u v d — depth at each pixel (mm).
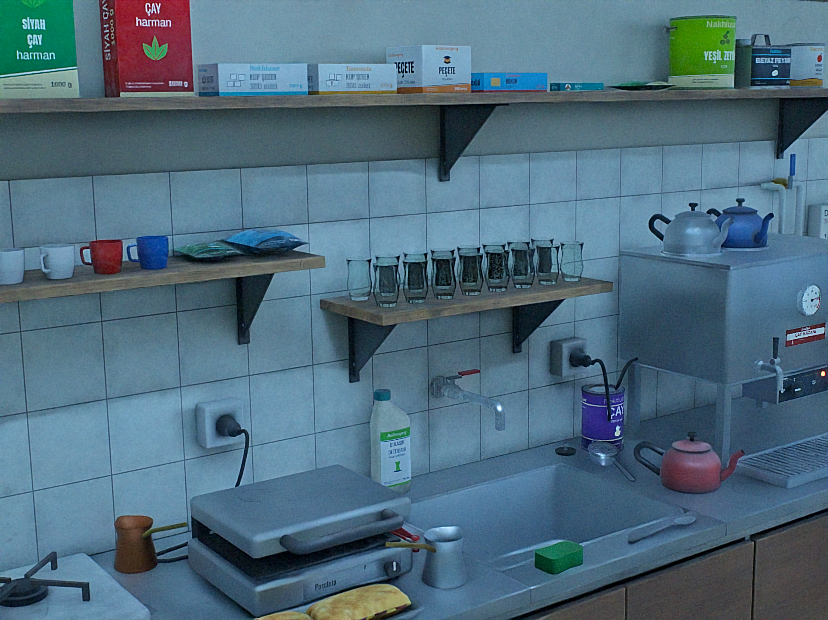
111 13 1948
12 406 2081
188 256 2144
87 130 2098
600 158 2835
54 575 1931
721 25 2746
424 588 2037
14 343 2067
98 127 2109
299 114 2345
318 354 2442
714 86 2768
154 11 1970
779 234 3081
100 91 2102
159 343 2229
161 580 2088
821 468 2584
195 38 2193
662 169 2967
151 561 2135
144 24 1964
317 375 2448
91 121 2100
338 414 2493
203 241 2252
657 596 2266
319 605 1883
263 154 2310
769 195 3230
